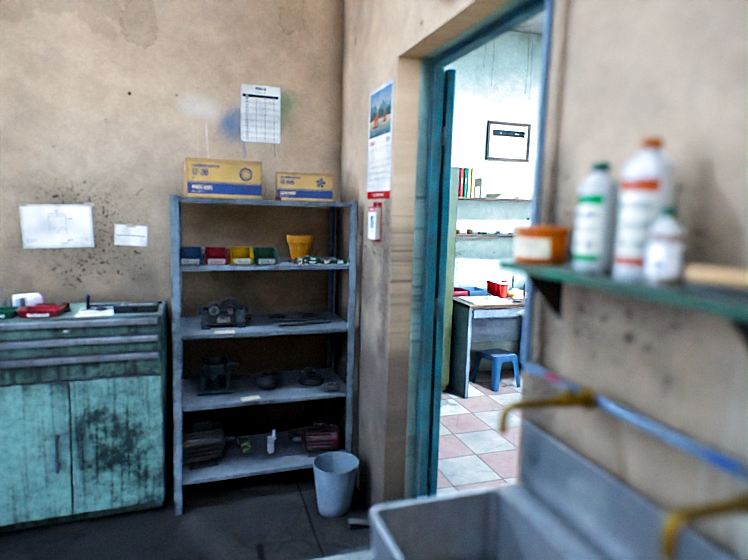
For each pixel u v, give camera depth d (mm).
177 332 2428
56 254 2651
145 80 2678
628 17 1026
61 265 2664
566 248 1197
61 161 2608
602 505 1061
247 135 2863
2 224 2565
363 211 2648
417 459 2419
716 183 857
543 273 1033
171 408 2919
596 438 1118
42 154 2580
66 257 2666
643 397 999
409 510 1222
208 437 2677
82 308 2553
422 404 2375
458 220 4660
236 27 2781
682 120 914
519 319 4960
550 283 1161
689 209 903
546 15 1186
